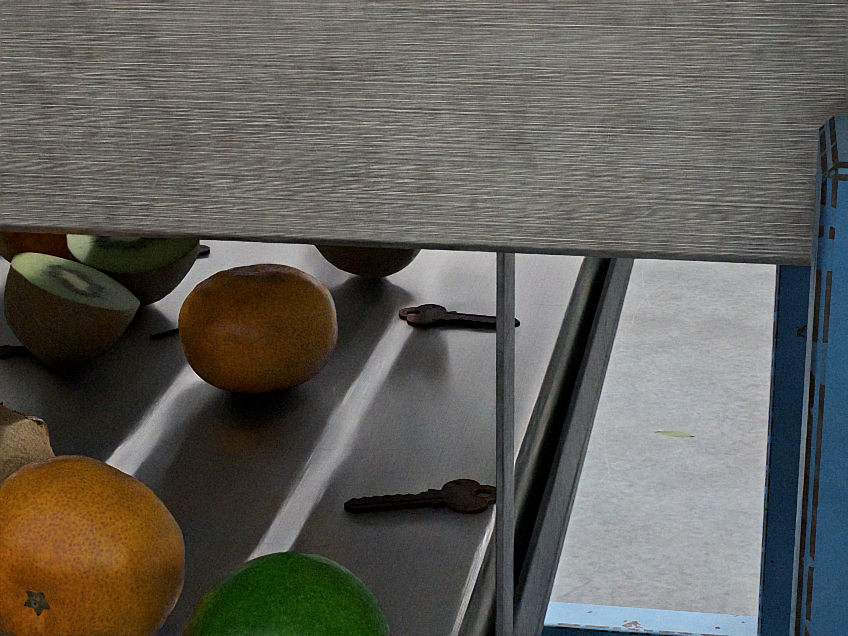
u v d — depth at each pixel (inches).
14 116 18.14
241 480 26.80
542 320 32.99
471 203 17.63
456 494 26.08
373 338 32.23
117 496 20.92
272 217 18.02
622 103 17.07
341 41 17.34
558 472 24.84
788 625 50.54
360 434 28.32
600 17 16.86
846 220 14.72
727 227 17.27
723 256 17.41
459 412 29.09
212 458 27.54
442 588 23.67
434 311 33.23
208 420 28.89
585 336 31.24
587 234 17.53
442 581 23.85
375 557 24.50
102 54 17.79
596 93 17.09
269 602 18.62
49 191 18.33
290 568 18.98
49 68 17.92
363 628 18.81
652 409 93.46
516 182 17.49
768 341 102.34
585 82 17.07
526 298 34.11
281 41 17.44
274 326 28.65
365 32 17.28
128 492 21.06
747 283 111.61
